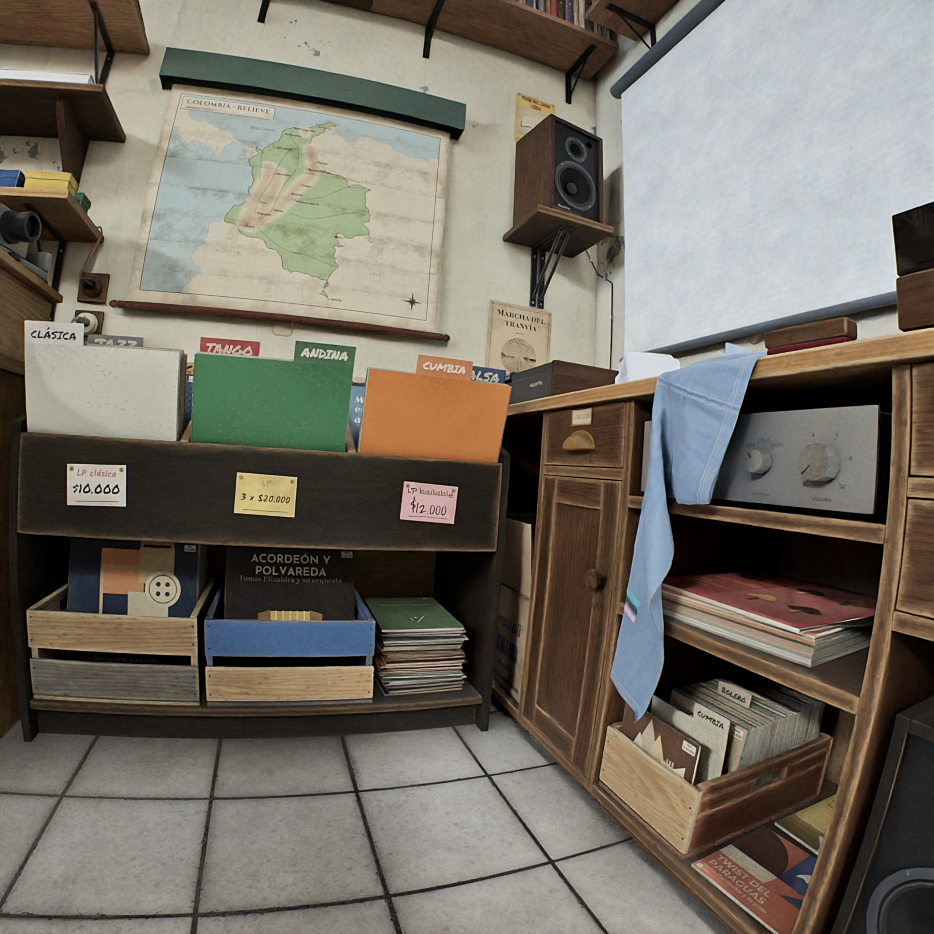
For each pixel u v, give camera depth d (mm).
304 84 1364
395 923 589
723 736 706
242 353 1000
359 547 1086
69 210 1043
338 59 1459
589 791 930
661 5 1328
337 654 1102
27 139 1159
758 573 915
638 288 1518
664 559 701
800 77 908
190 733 1010
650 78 1419
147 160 1289
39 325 818
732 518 648
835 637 560
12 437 843
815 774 762
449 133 1577
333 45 1450
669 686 929
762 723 729
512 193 1683
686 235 1310
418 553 1601
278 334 1416
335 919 585
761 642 612
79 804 716
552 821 845
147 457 938
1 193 925
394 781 957
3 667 877
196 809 778
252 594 1196
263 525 1019
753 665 587
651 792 743
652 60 1380
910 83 677
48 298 1023
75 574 1056
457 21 1511
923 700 470
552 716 1055
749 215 1095
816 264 927
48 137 1174
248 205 1376
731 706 803
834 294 889
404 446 1124
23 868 546
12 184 952
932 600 386
